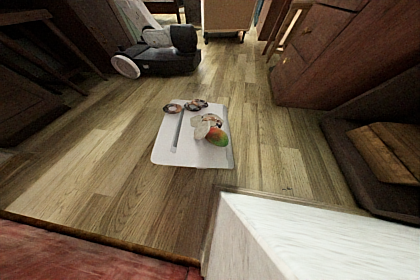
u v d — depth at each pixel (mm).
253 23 2332
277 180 445
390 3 286
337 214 278
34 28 730
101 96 803
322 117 564
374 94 402
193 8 2010
